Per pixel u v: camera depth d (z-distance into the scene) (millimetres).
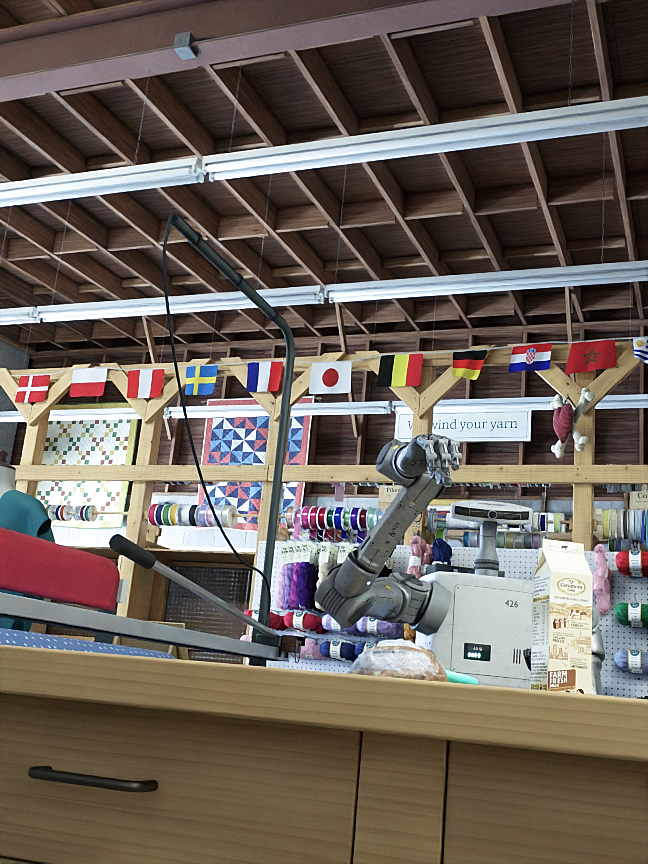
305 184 7768
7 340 12404
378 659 1532
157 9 5660
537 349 4851
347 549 4775
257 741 873
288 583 4872
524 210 7912
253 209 8260
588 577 1548
